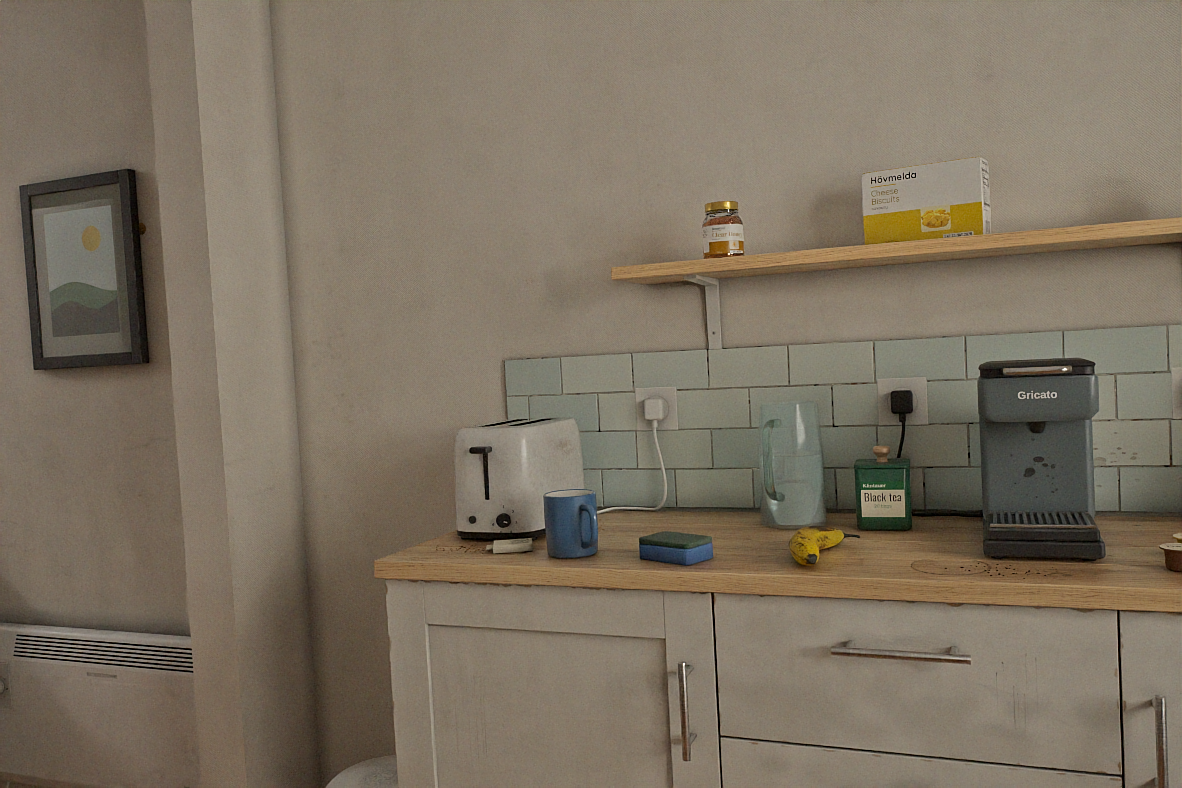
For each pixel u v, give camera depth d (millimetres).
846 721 1308
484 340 2021
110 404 2416
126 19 2324
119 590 2442
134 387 2383
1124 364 1584
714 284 1809
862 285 1736
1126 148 1572
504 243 1991
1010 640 1226
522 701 1497
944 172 1551
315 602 2221
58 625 2528
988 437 1427
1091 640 1192
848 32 1719
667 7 1837
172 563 2372
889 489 1564
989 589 1219
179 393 2027
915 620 1267
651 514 1848
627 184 1887
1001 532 1317
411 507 2111
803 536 1382
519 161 1968
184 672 2273
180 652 2287
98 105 2372
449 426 2064
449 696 1544
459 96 2009
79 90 2392
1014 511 1409
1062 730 1210
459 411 2053
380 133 2084
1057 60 1601
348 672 2198
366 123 2095
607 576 1408
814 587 1299
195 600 2044
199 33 1973
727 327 1831
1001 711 1235
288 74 2162
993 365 1327
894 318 1719
